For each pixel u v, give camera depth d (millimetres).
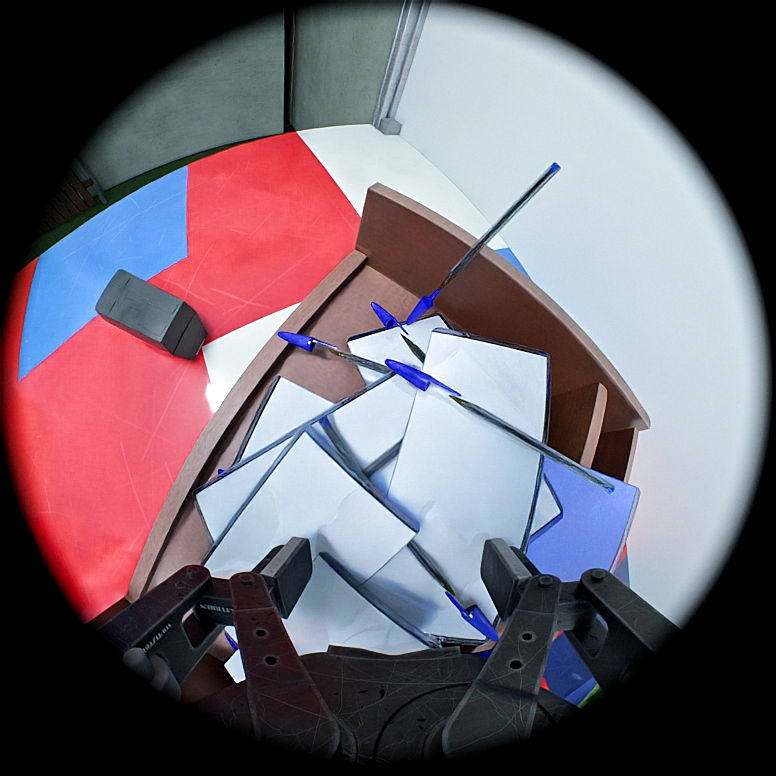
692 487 179
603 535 104
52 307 191
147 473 204
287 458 128
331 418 149
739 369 107
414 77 285
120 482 188
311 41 694
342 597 95
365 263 208
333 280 189
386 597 101
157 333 184
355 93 785
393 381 154
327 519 115
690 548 170
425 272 183
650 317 212
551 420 193
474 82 217
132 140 893
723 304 110
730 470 123
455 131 324
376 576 106
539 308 148
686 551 176
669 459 221
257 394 169
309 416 172
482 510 114
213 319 263
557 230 291
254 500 126
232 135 1428
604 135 139
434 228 145
